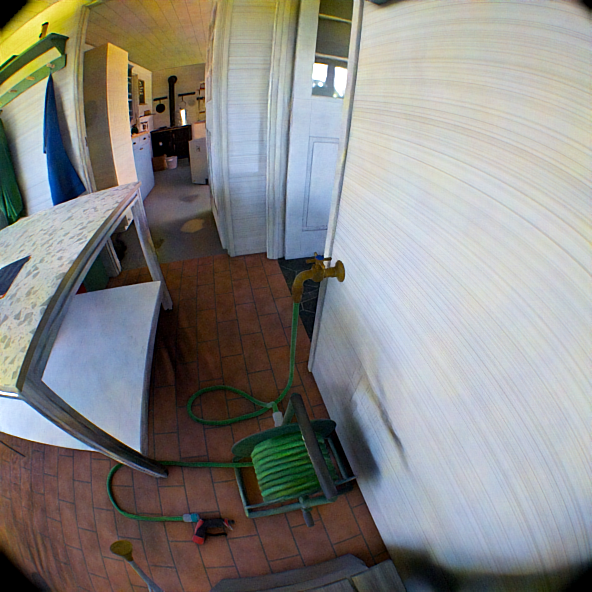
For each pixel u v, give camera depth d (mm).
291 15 740
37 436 425
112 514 468
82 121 808
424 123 284
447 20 151
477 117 199
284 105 1117
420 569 326
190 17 1203
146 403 717
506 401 223
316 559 499
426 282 361
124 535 418
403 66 271
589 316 122
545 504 117
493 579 114
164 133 3731
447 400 332
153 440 770
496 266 234
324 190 1510
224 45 832
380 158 408
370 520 617
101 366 743
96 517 424
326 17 758
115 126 1468
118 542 270
